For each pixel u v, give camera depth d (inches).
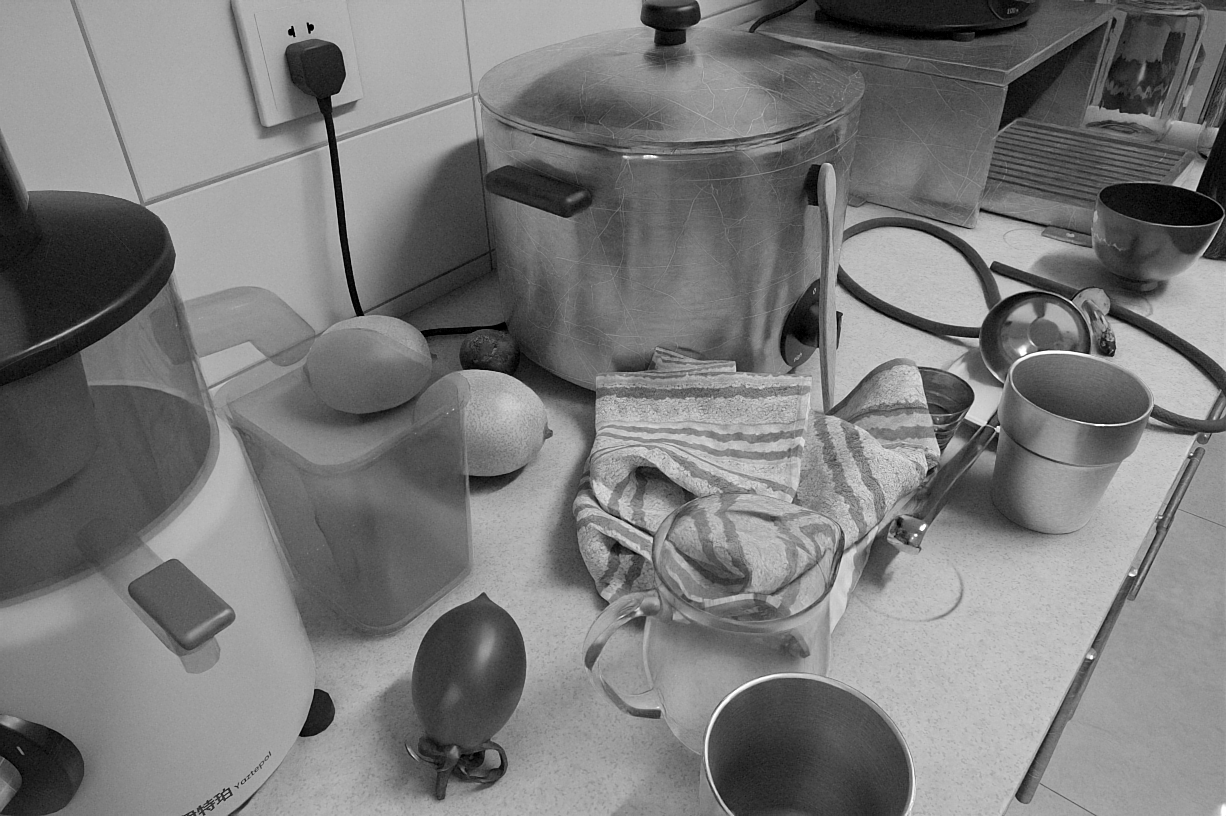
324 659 19.77
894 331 30.42
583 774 17.37
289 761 17.75
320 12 25.16
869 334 30.30
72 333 11.16
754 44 25.73
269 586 16.16
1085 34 39.10
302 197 27.28
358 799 17.06
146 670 13.76
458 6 29.12
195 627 10.74
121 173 23.00
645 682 19.07
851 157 25.67
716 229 23.11
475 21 29.86
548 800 16.95
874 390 23.00
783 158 22.71
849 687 14.48
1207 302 31.51
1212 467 77.27
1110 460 20.53
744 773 15.55
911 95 35.79
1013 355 27.77
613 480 21.98
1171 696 58.75
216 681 14.94
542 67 25.29
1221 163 32.51
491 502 23.85
